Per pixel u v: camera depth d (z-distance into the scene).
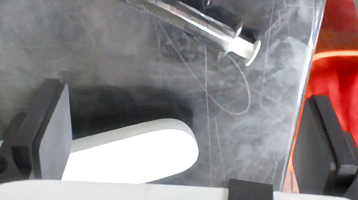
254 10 0.253
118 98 0.302
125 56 0.282
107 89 0.299
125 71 0.289
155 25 0.267
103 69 0.290
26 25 0.279
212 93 0.289
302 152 0.171
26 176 0.138
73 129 0.324
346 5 0.961
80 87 0.301
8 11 0.275
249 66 0.274
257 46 0.253
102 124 0.318
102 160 0.293
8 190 0.106
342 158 0.140
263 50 0.266
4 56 0.295
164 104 0.300
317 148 0.154
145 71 0.287
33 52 0.290
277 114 0.292
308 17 0.251
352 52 0.794
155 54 0.278
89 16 0.269
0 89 0.312
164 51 0.276
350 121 1.056
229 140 0.310
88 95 0.304
